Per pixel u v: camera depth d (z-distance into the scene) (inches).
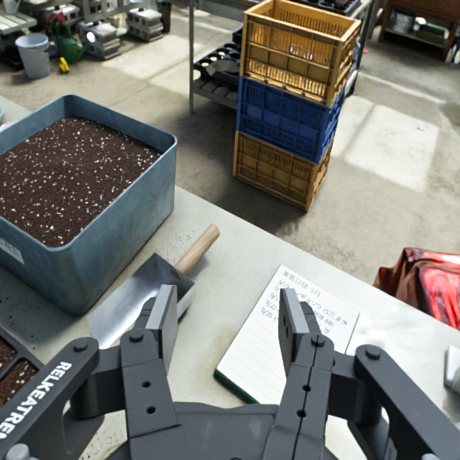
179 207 29.16
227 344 21.32
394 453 3.89
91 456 16.76
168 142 26.64
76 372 4.24
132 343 4.81
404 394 4.03
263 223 78.20
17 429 3.45
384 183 91.97
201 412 3.83
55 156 25.34
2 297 22.18
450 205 88.03
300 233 77.02
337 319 22.46
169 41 148.59
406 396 4.00
